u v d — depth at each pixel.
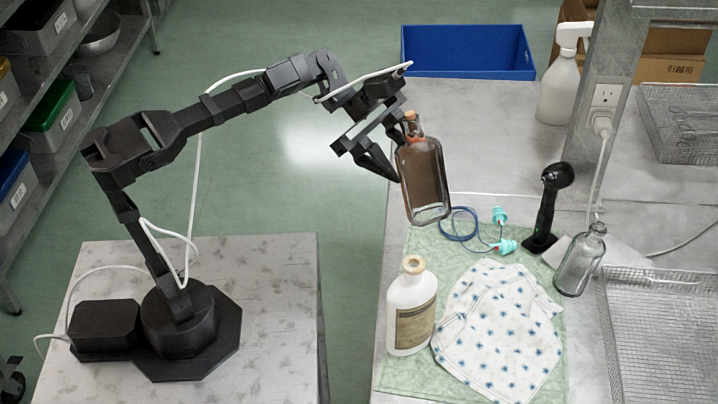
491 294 1.208
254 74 3.288
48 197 2.440
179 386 1.195
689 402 1.101
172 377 1.197
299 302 1.320
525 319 1.178
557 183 1.206
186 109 1.008
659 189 1.451
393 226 1.385
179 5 3.772
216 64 3.354
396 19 3.636
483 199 1.436
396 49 3.428
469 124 1.616
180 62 3.370
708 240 1.347
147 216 2.620
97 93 2.848
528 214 1.404
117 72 2.957
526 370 1.133
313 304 1.316
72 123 2.685
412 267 1.044
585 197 1.404
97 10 2.741
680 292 1.257
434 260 1.314
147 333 1.202
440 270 1.296
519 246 1.336
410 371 1.143
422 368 1.146
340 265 2.435
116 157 0.934
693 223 1.380
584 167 1.350
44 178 2.480
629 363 1.149
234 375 1.209
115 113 3.083
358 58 3.375
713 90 1.699
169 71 3.316
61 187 2.742
